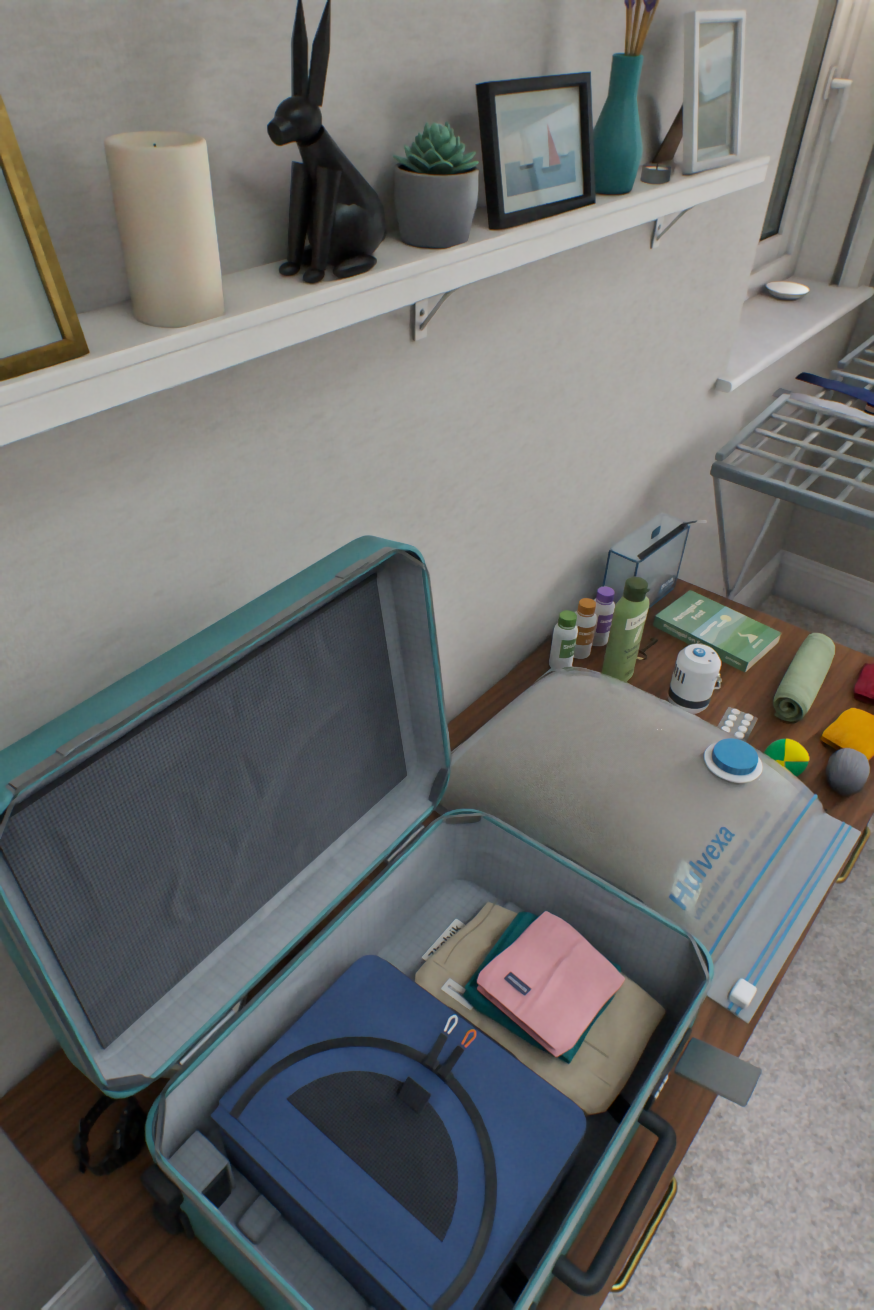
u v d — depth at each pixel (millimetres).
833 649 1586
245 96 722
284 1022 984
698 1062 926
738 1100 883
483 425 1213
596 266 1270
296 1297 718
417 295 802
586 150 995
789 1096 1727
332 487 1017
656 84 1192
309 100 692
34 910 743
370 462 1052
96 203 663
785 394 1959
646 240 1353
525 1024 971
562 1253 816
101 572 810
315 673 947
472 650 1480
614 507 1701
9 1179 1091
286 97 752
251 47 708
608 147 1047
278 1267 856
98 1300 1373
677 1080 1018
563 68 1024
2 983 936
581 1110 878
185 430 817
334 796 1031
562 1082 965
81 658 834
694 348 1680
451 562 1302
